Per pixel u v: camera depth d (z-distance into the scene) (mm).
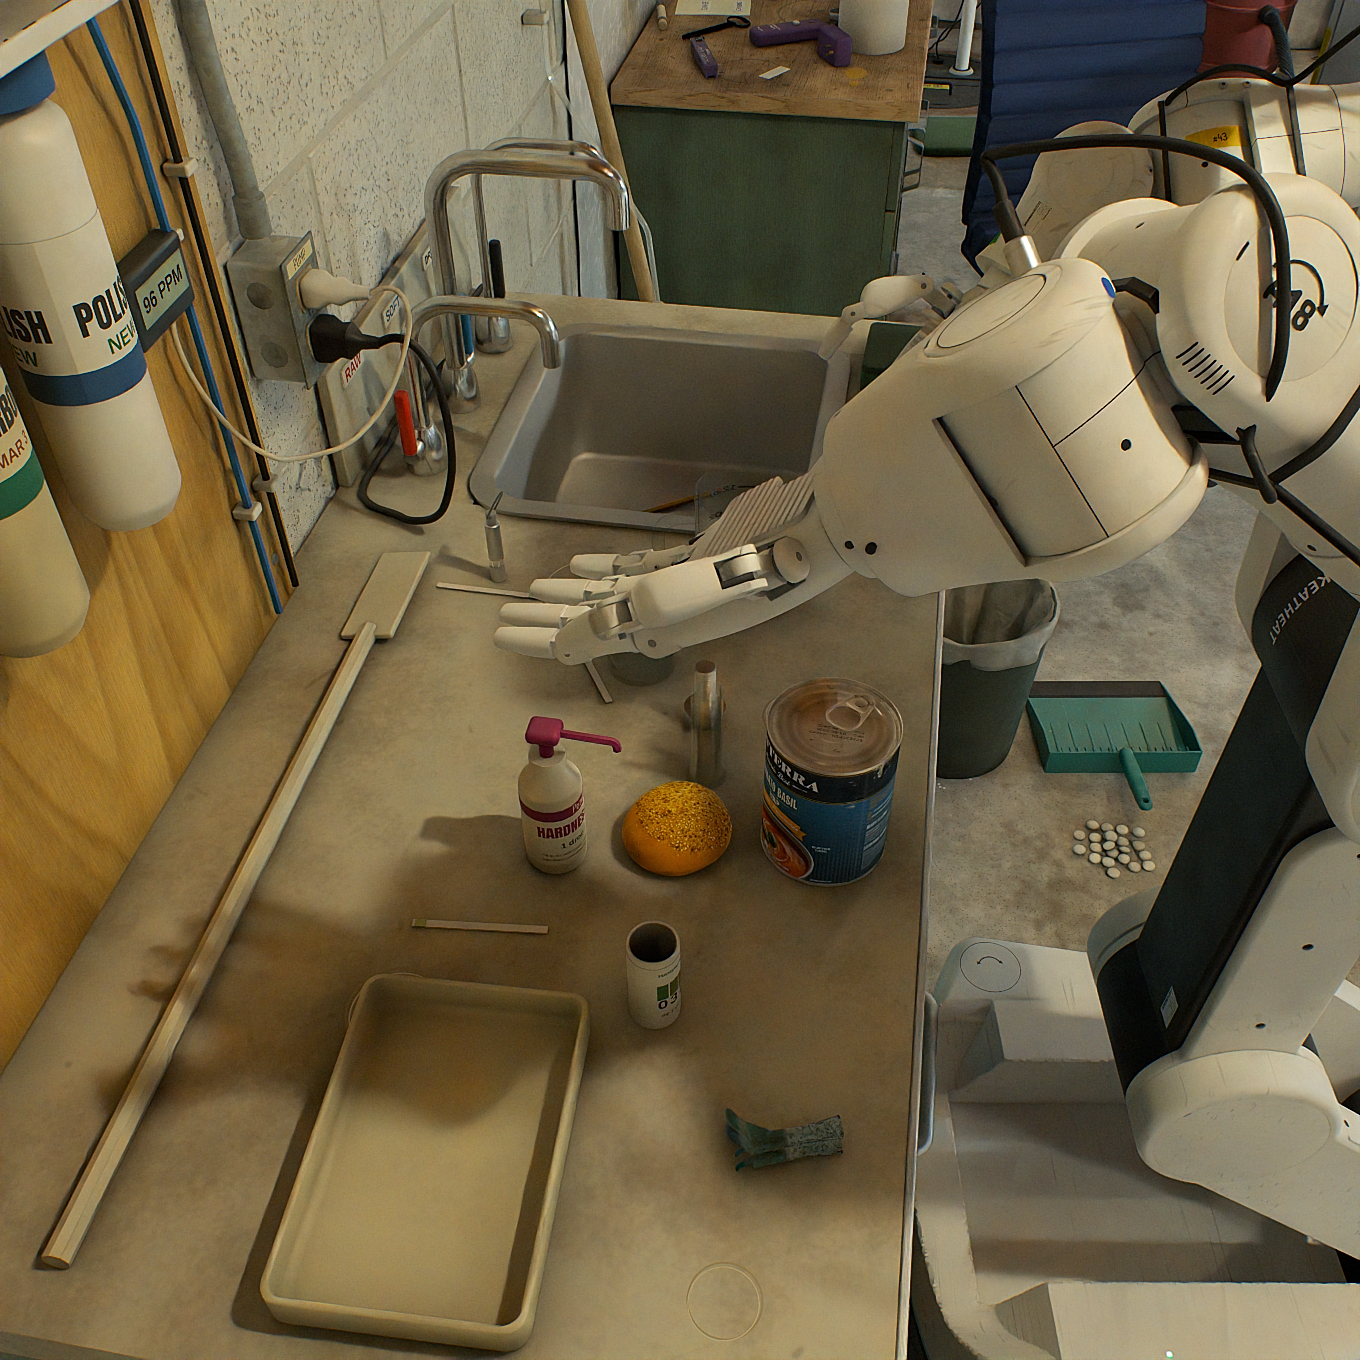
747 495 588
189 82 925
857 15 2140
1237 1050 1026
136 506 758
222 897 902
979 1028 1419
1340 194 868
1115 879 2012
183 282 867
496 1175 754
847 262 2231
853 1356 686
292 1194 720
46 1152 770
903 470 485
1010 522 489
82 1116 786
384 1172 756
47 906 831
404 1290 708
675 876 913
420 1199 744
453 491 1243
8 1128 781
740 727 1017
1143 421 460
